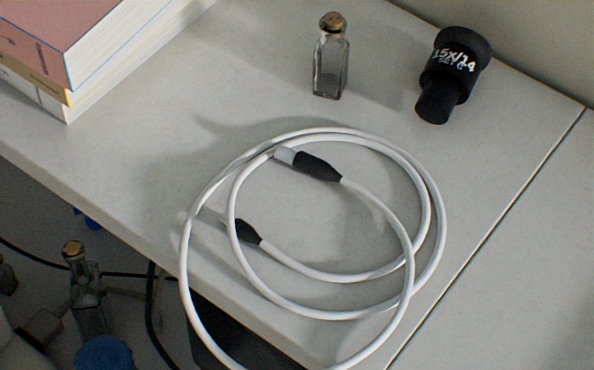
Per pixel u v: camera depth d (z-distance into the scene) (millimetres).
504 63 683
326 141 644
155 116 654
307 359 568
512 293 584
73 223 1186
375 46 690
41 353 1032
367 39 693
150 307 1020
